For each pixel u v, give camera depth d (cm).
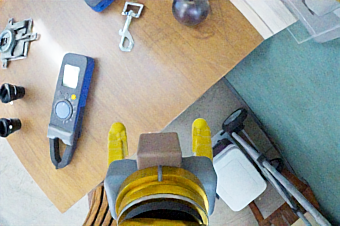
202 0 34.0
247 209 136.3
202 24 40.2
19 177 145.9
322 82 34.6
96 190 114.8
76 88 39.2
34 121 44.5
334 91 31.9
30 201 147.6
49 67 43.0
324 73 31.9
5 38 40.5
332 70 28.6
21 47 41.7
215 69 41.0
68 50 42.3
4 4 42.1
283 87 56.1
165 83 41.8
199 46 40.7
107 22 41.3
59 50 42.5
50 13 41.7
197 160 18.2
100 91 42.8
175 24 40.6
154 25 40.8
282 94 60.5
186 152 134.7
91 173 44.7
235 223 137.9
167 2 40.2
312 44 29.8
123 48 40.8
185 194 13.6
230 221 137.9
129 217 12.8
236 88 114.1
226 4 39.5
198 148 23.1
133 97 42.5
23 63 43.3
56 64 42.8
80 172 44.9
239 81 97.4
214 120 131.7
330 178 60.4
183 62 41.2
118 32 41.4
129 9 40.8
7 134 39.0
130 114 42.8
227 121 127.3
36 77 43.4
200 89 41.5
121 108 42.8
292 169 120.6
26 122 44.7
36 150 45.2
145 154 15.4
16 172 145.7
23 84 43.8
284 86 55.0
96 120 43.4
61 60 42.6
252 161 132.8
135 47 41.5
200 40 40.6
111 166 17.7
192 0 34.5
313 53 31.4
